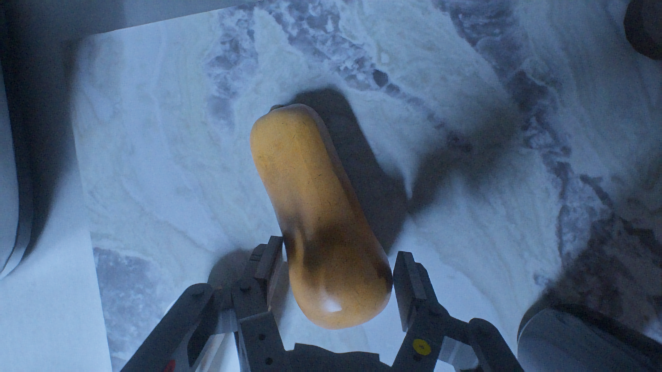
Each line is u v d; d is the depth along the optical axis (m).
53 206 0.217
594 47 0.196
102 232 0.212
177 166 0.209
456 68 0.200
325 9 0.205
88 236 0.215
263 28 0.207
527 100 0.198
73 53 0.213
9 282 0.218
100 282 0.212
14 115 0.205
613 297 0.195
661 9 0.179
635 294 0.194
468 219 0.200
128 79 0.211
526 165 0.198
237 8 0.208
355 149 0.203
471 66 0.200
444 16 0.201
